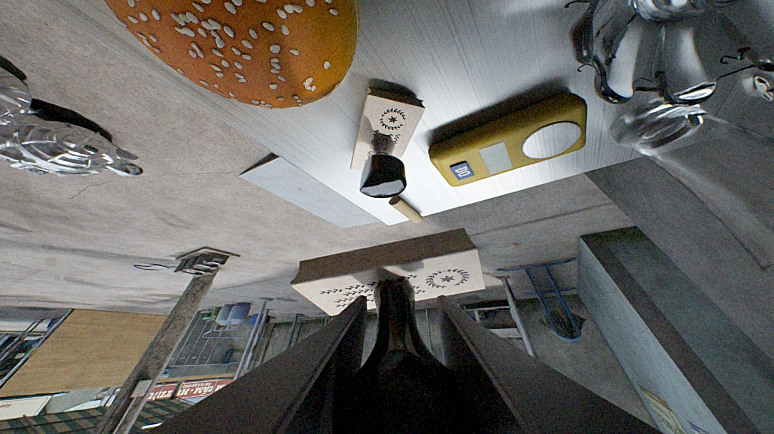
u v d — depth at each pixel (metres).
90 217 1.584
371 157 0.138
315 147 0.204
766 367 1.197
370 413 0.056
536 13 0.125
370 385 0.062
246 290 3.534
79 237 1.847
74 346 4.382
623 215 1.705
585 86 0.160
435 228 1.830
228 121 0.179
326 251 2.209
